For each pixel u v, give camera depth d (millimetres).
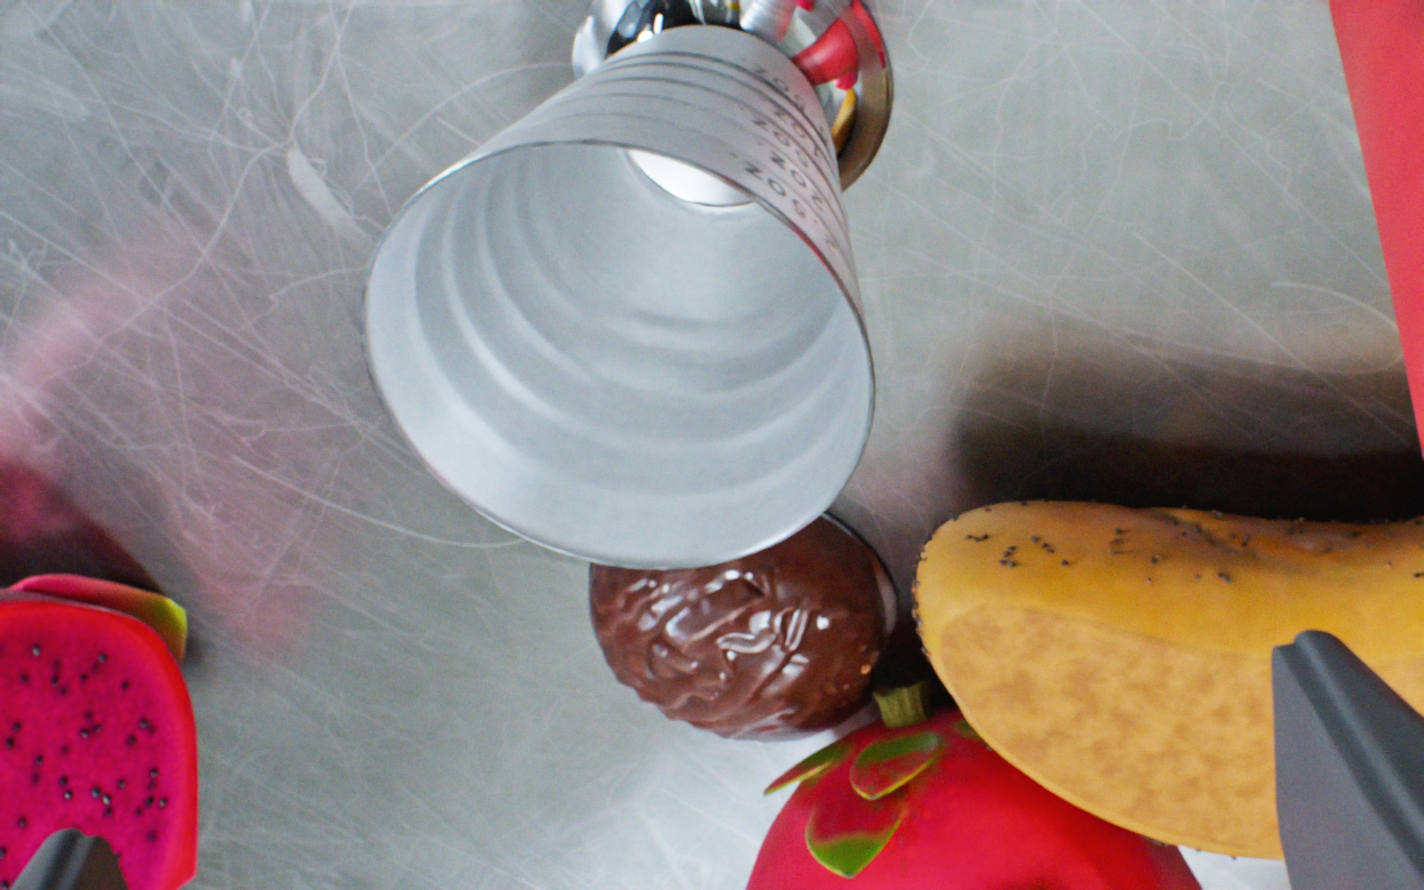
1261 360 259
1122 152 238
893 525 286
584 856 353
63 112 243
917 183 244
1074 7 224
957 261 252
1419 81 166
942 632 247
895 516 285
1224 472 274
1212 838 259
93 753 294
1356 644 244
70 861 73
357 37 233
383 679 322
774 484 203
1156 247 248
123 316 268
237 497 293
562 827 347
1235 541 257
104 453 289
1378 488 274
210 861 369
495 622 309
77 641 288
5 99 241
